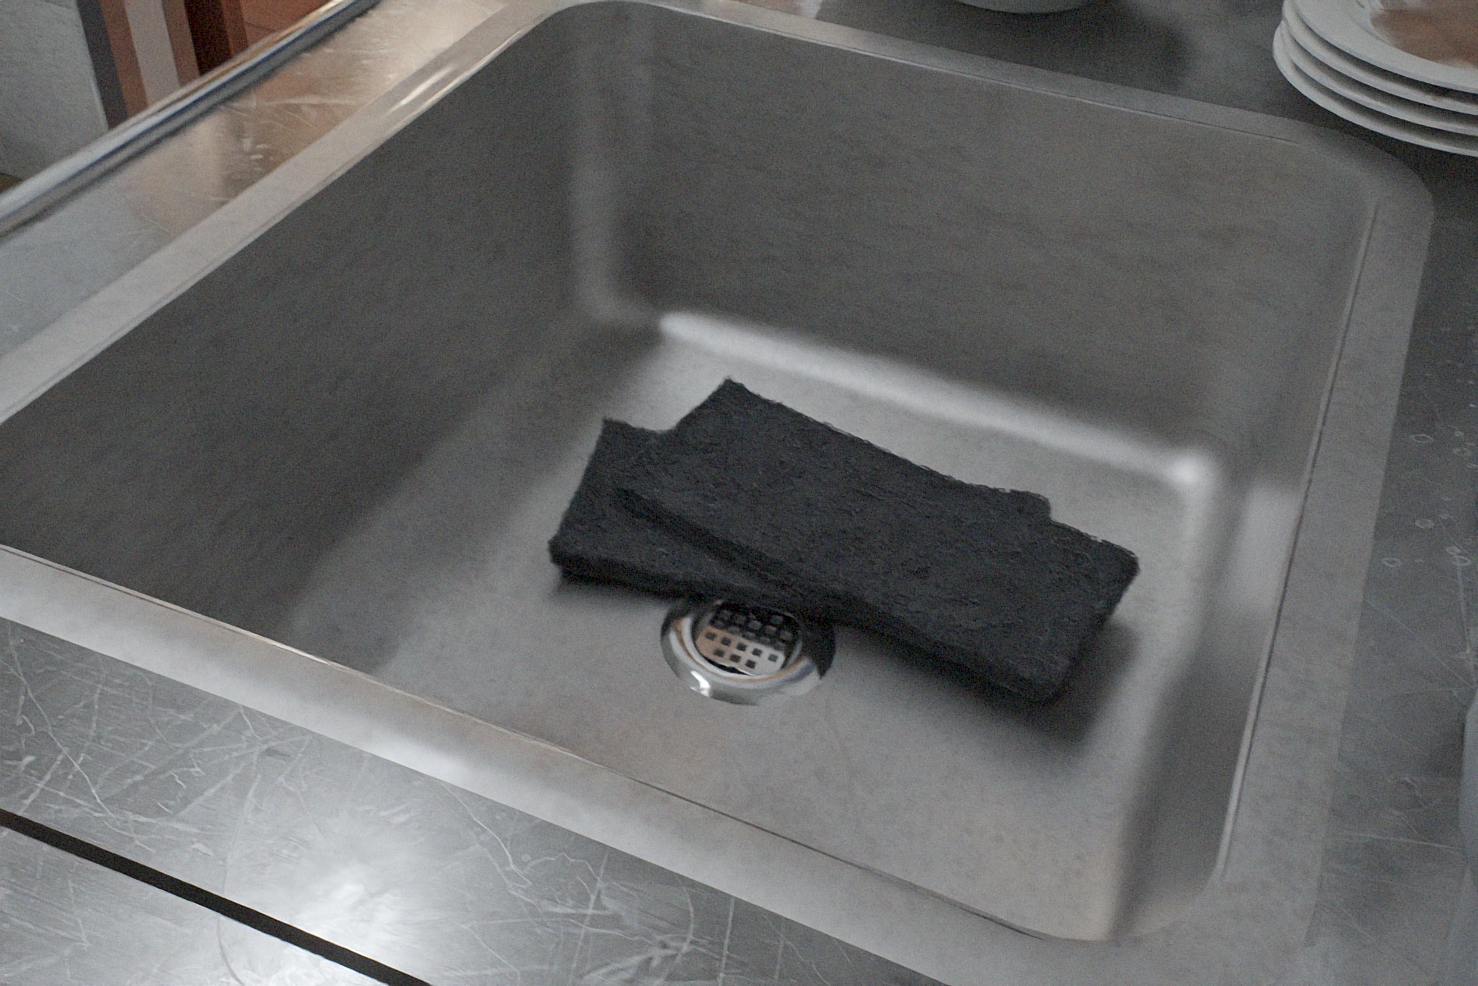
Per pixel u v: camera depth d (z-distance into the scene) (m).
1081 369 0.894
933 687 0.760
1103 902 0.667
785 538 0.787
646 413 0.916
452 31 0.834
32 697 0.470
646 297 0.985
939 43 0.855
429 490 0.845
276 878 0.425
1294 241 0.801
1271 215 0.803
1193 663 0.761
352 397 0.769
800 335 0.956
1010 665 0.727
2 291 0.628
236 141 0.731
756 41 0.863
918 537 0.798
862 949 0.417
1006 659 0.729
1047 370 0.903
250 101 0.761
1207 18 0.892
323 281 0.722
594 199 0.945
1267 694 0.495
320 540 0.776
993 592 0.767
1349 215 0.766
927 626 0.744
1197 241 0.826
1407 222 0.724
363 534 0.805
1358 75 0.749
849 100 0.860
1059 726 0.745
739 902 0.425
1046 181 0.840
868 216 0.894
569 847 0.436
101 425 0.613
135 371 0.622
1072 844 0.693
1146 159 0.812
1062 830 0.699
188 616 0.498
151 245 0.660
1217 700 0.601
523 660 0.760
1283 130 0.789
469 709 0.735
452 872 0.429
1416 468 0.587
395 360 0.797
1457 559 0.549
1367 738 0.484
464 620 0.779
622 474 0.816
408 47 0.817
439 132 0.782
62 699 0.470
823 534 0.794
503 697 0.741
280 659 0.484
